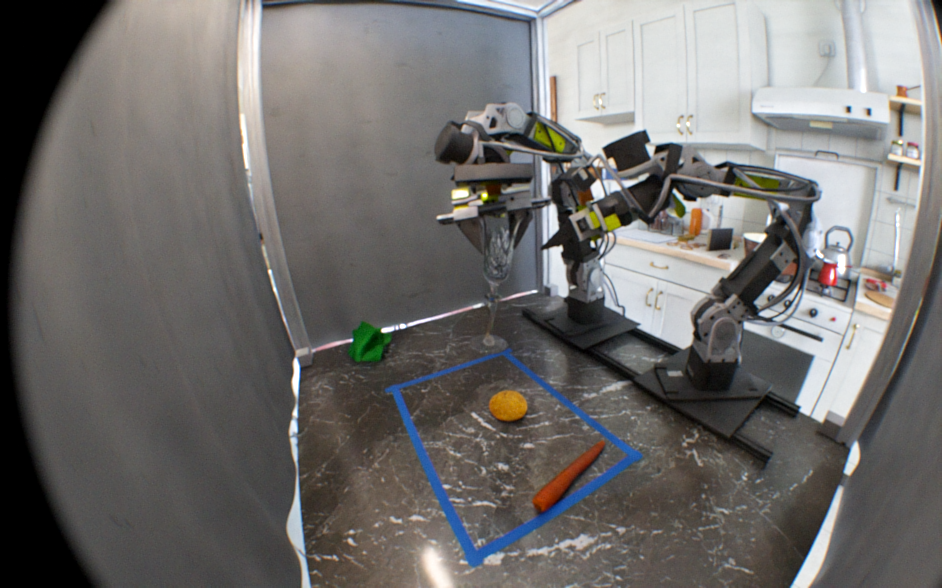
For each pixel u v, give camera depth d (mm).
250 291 508
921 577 53
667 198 457
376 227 861
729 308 514
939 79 161
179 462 172
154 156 203
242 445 322
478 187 553
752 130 1275
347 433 556
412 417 605
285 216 713
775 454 449
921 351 239
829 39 920
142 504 105
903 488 153
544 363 774
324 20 580
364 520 390
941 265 246
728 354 550
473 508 421
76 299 93
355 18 619
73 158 79
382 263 904
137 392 146
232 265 449
